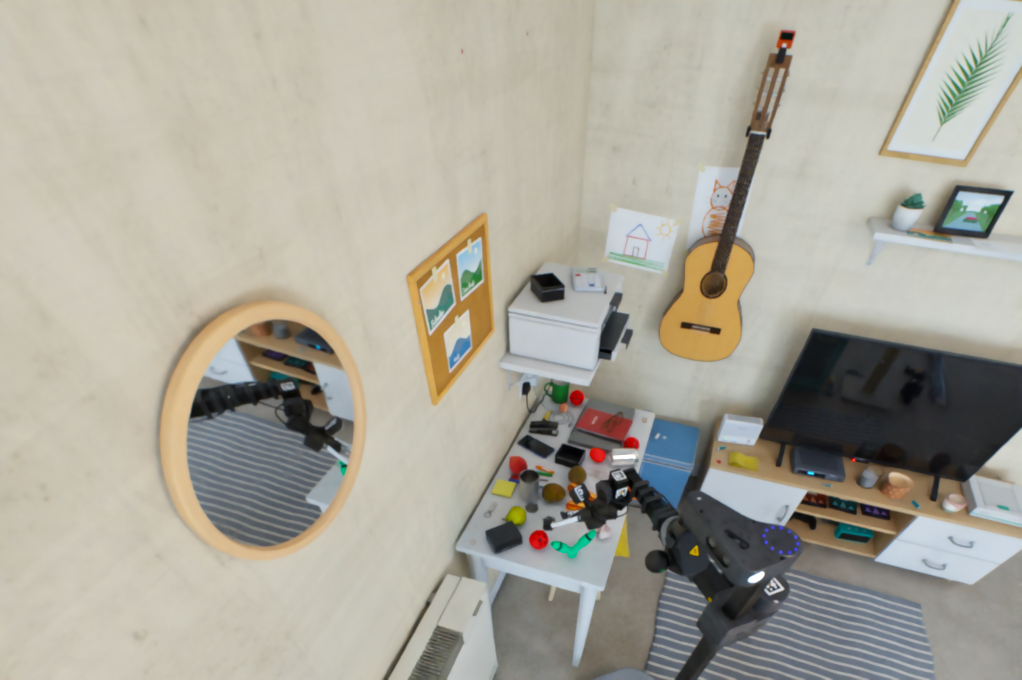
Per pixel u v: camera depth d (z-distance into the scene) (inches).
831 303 78.60
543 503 67.48
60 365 17.90
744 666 84.10
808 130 63.97
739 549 29.83
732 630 36.30
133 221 18.93
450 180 39.75
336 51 25.86
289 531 31.40
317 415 30.79
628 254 82.24
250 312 23.49
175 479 22.26
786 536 30.29
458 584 60.12
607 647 85.70
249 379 24.93
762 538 30.12
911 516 87.86
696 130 67.39
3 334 16.18
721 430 92.61
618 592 93.16
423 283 39.31
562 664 83.35
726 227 70.40
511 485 68.94
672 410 103.11
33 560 18.69
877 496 86.68
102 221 17.97
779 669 83.97
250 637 31.31
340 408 32.83
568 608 90.49
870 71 58.42
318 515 33.90
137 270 19.51
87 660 21.68
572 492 52.19
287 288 26.86
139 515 22.22
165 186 19.68
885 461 87.84
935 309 74.89
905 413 80.12
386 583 47.70
